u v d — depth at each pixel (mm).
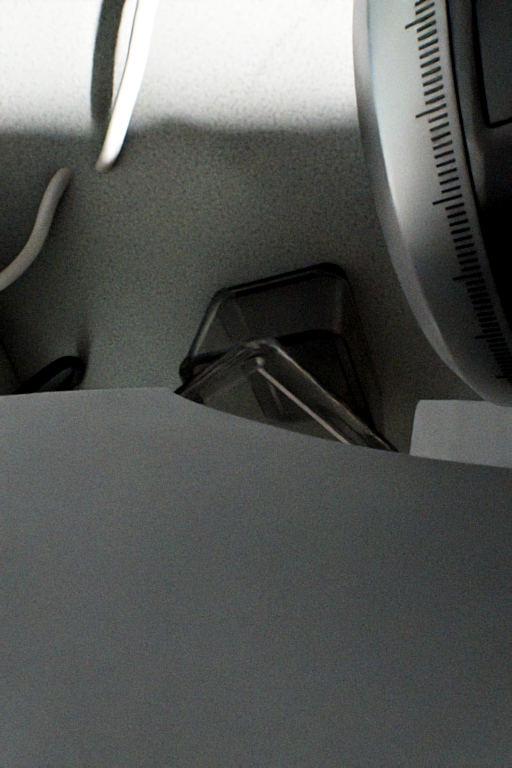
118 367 298
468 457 88
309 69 190
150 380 301
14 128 218
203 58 192
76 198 235
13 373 306
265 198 223
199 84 198
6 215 245
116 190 230
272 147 209
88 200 234
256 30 184
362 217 222
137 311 270
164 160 218
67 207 238
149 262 251
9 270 243
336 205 220
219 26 185
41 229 235
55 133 217
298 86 194
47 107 211
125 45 193
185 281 255
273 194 221
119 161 221
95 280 262
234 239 237
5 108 213
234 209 228
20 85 207
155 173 222
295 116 200
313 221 226
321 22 180
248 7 180
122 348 288
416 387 277
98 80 202
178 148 214
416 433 116
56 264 259
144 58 180
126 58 181
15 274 244
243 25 184
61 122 214
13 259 260
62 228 245
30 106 212
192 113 205
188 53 192
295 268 242
